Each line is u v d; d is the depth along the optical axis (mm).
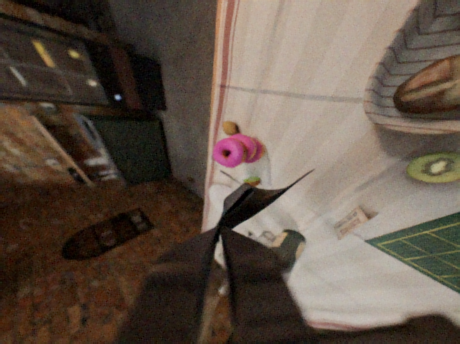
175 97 1691
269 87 296
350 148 255
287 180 376
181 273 50
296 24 226
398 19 167
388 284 329
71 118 1793
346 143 256
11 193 1847
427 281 274
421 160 193
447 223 218
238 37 288
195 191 2674
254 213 155
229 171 525
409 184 227
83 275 1368
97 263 1477
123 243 1700
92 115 1820
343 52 207
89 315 1145
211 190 654
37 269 1356
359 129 235
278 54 260
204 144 1756
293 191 380
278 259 57
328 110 250
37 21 1263
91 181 2440
